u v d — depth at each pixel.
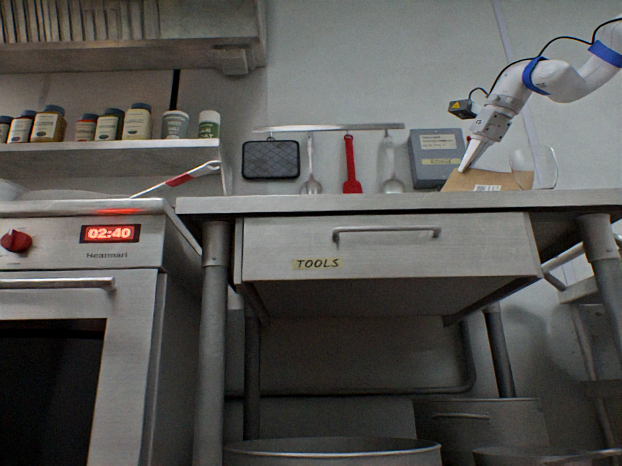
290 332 1.599
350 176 1.801
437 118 1.936
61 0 1.958
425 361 1.550
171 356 0.948
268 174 1.820
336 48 2.101
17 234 0.914
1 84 2.064
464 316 1.307
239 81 2.036
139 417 0.790
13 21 2.028
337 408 1.499
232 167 1.864
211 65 2.055
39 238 0.931
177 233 1.024
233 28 1.969
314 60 2.077
